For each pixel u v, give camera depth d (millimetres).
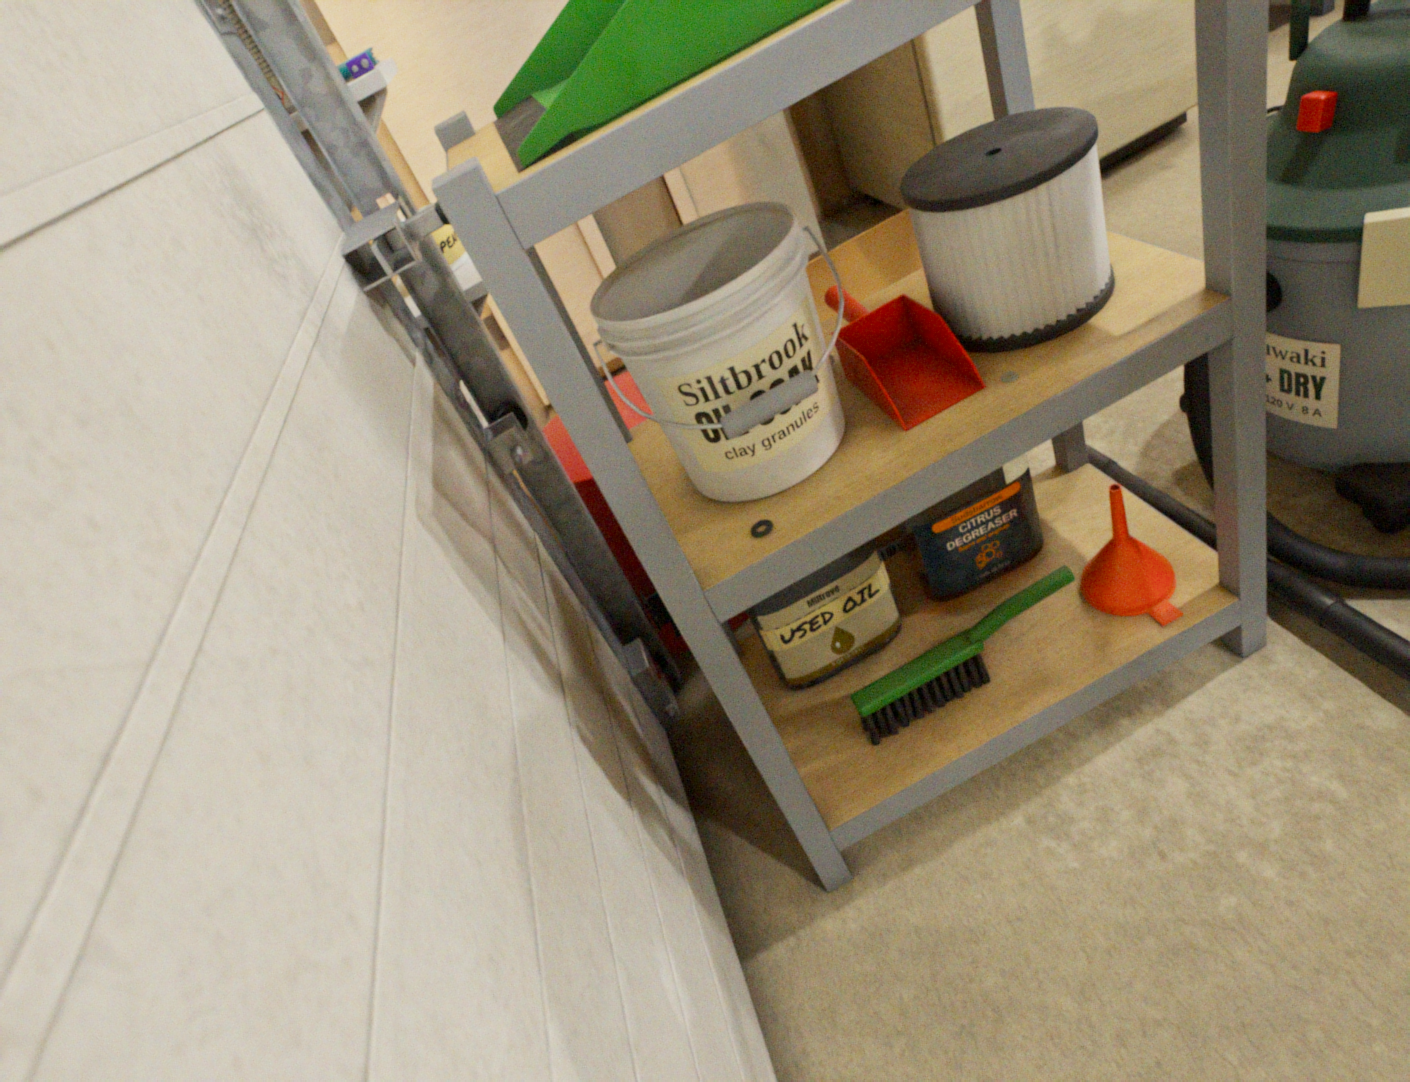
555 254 2217
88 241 375
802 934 1003
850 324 900
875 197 2472
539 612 881
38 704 234
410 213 901
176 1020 229
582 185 564
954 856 999
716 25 559
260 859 290
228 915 264
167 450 355
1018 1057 826
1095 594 1045
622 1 811
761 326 721
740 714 840
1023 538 1124
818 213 2684
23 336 302
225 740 302
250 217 597
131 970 223
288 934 285
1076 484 1226
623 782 870
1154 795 959
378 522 554
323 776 351
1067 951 877
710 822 1172
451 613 610
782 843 1103
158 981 229
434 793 443
